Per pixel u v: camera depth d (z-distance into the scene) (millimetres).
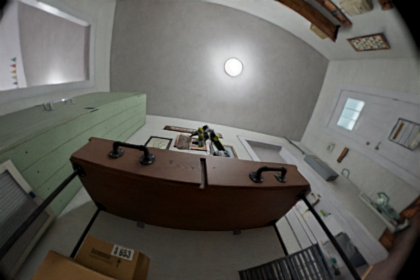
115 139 993
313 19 710
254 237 529
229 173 419
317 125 1986
